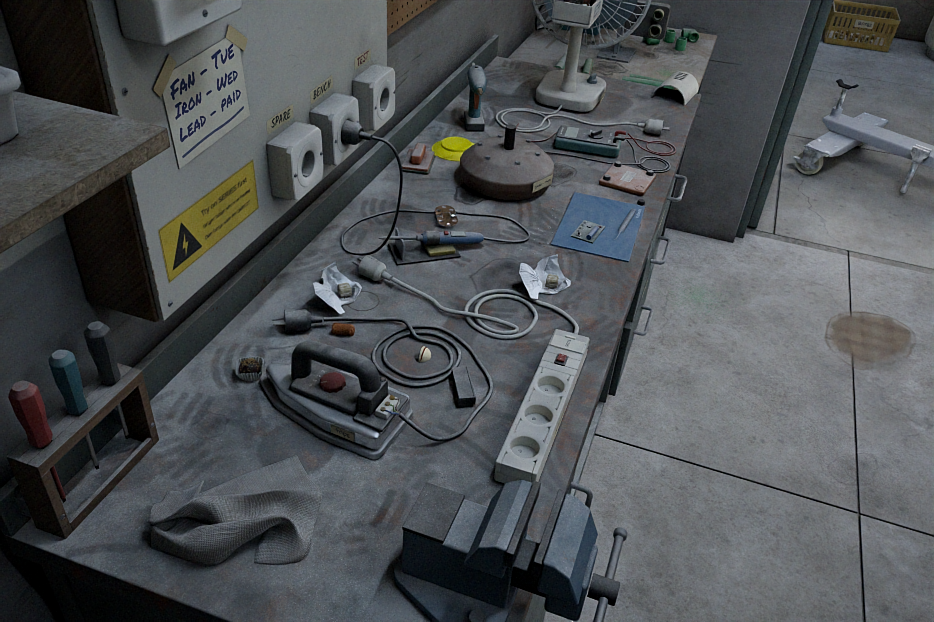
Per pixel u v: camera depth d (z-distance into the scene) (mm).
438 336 1269
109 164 635
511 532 817
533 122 1952
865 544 2071
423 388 1177
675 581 1944
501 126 1922
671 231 3259
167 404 1119
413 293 1363
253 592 897
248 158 1060
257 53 1019
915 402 2520
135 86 826
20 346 917
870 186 3686
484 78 1819
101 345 923
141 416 1027
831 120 3762
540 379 1154
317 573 921
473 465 1065
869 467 2287
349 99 1221
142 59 826
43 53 796
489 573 830
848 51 5186
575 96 2005
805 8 2658
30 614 1055
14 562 1001
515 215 1592
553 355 1194
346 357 1043
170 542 913
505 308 1345
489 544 809
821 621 1886
